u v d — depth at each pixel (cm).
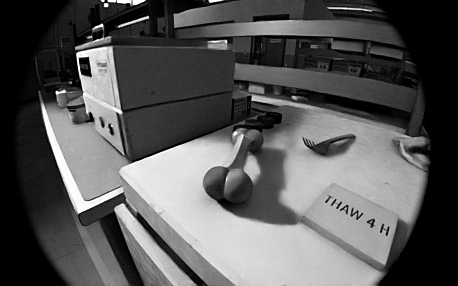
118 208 24.0
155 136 42.6
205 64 47.2
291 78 92.7
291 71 91.6
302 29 81.5
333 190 19.4
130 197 23.0
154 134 42.2
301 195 19.9
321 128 40.0
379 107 90.7
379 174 23.8
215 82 52.0
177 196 19.1
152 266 19.5
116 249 38.6
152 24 147.5
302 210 17.9
